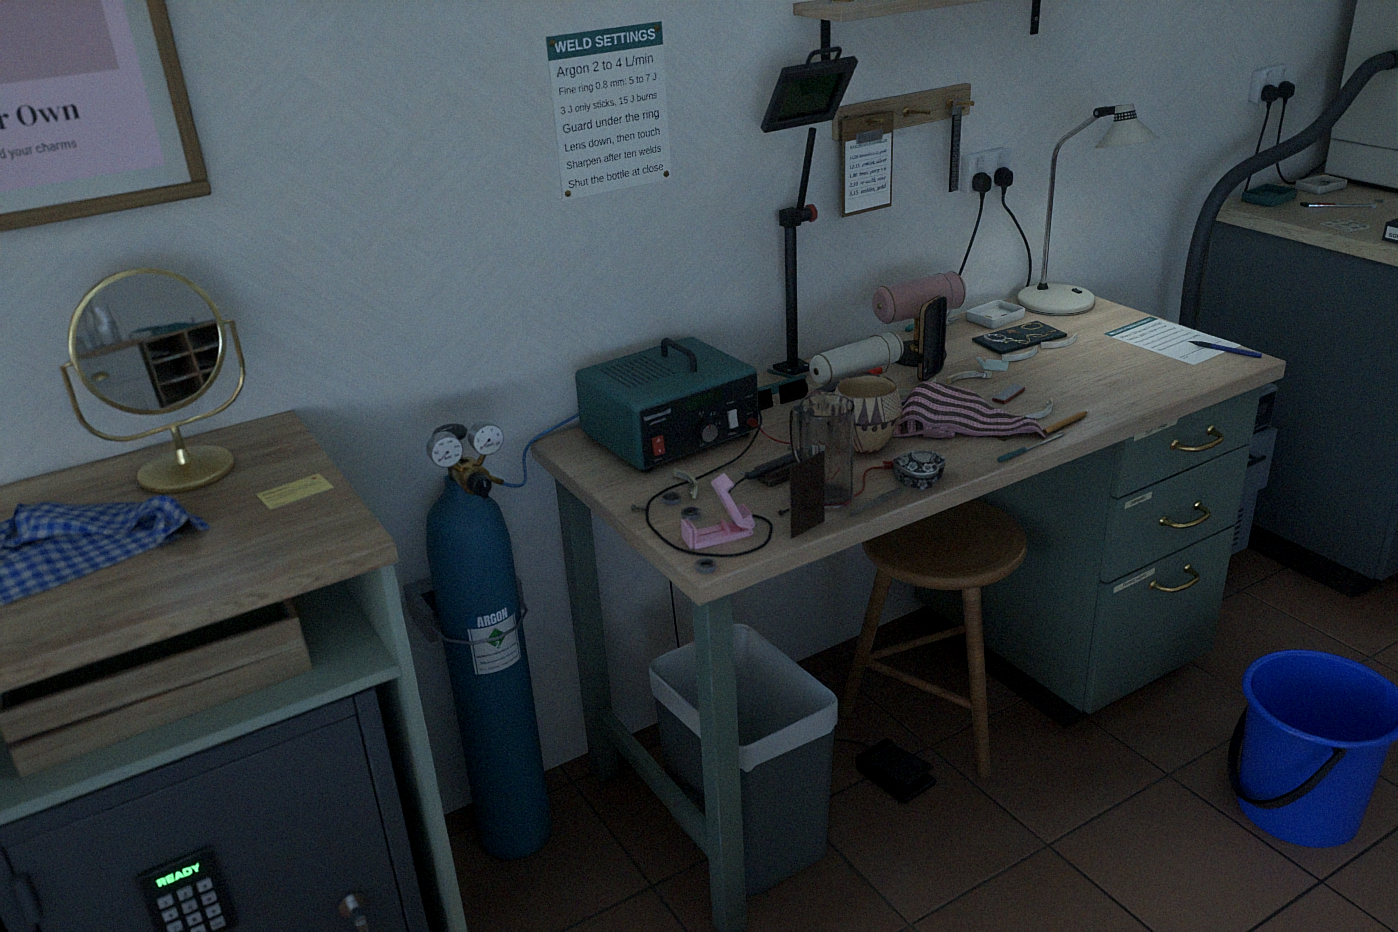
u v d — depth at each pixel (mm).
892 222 2399
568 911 2142
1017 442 2010
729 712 1851
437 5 1774
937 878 2166
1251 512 2908
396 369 1960
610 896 2167
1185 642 2502
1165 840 2218
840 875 2184
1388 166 2841
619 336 2162
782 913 2114
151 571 1476
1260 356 2259
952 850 2223
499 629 2021
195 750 1506
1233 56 2748
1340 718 2274
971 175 2427
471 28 1814
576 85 1933
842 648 2786
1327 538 2856
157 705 1513
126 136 1613
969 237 2526
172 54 1597
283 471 1699
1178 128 2743
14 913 1483
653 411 1927
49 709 1451
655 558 1775
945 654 2746
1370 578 2878
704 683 1827
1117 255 2799
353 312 1885
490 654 2032
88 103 1575
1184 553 2367
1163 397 2135
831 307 2399
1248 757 2219
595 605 2247
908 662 2727
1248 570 2985
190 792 1550
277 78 1697
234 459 1741
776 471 1917
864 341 2073
